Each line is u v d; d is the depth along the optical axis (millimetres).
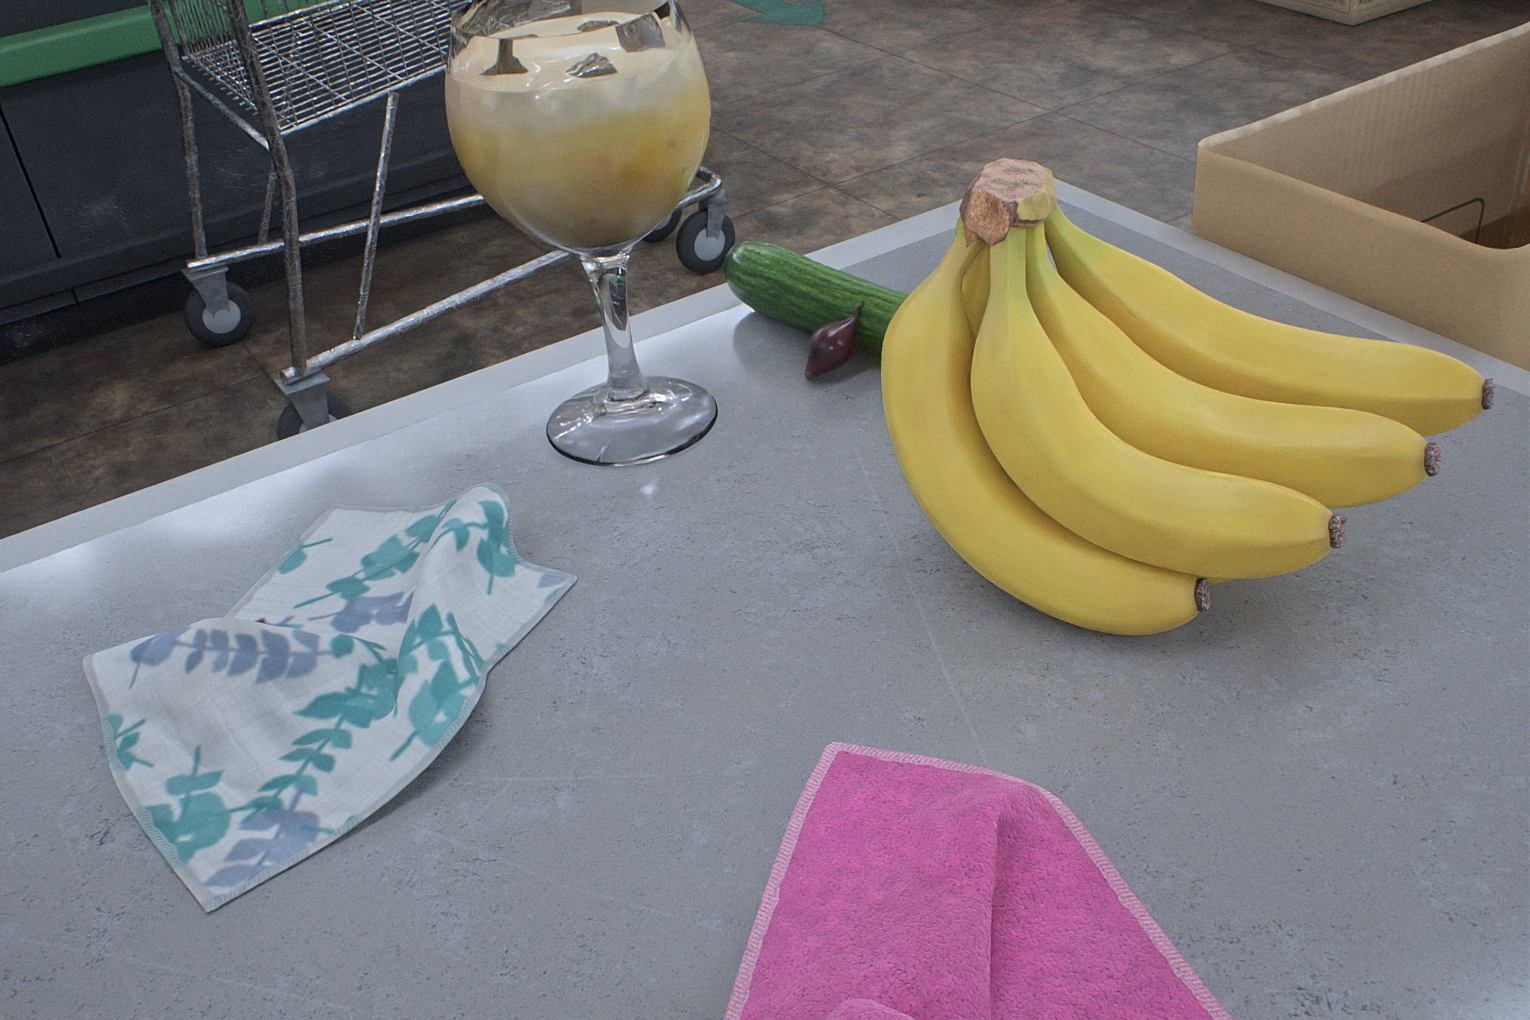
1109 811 458
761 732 501
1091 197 843
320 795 492
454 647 520
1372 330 690
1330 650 509
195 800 497
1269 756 471
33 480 2402
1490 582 531
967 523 526
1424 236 687
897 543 584
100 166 2640
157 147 2677
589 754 500
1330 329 692
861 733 496
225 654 530
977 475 525
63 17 2503
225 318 2710
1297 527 471
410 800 490
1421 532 559
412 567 595
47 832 493
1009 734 490
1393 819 445
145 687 535
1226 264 759
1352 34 3605
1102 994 401
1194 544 483
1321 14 3717
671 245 2939
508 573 583
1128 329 544
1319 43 3573
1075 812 459
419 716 502
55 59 2500
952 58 3729
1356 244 722
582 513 621
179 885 467
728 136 3415
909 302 530
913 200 3014
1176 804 458
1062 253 538
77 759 522
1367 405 529
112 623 587
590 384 713
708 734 503
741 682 523
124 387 2645
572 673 536
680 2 4377
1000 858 442
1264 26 3714
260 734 521
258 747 516
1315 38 3605
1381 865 431
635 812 476
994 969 411
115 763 516
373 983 429
